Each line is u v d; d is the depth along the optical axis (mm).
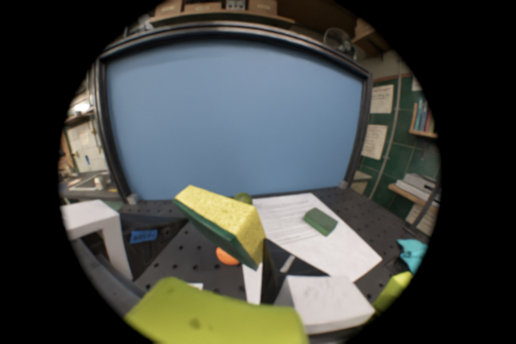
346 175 540
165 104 301
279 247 68
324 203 427
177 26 178
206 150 387
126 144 317
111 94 232
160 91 280
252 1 377
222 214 76
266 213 383
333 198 458
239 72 303
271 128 394
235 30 215
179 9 336
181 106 315
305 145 441
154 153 355
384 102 563
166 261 203
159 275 170
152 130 323
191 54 252
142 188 395
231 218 71
